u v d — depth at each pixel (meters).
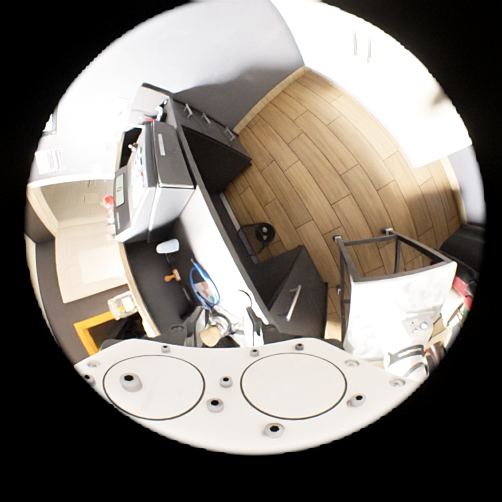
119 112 0.306
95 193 0.953
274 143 0.891
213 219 0.296
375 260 0.610
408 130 0.235
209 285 0.364
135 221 0.283
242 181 1.131
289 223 0.941
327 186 0.741
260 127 0.927
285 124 0.806
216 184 1.051
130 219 0.298
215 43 0.232
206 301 0.390
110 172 0.594
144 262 0.488
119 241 0.315
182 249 0.441
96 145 0.341
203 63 0.343
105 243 0.854
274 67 0.502
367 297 0.226
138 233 0.345
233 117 0.868
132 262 0.439
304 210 0.859
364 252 0.654
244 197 1.148
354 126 0.542
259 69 0.501
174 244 0.434
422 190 0.352
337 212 0.731
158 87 0.350
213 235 0.303
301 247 0.801
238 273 0.273
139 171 0.254
